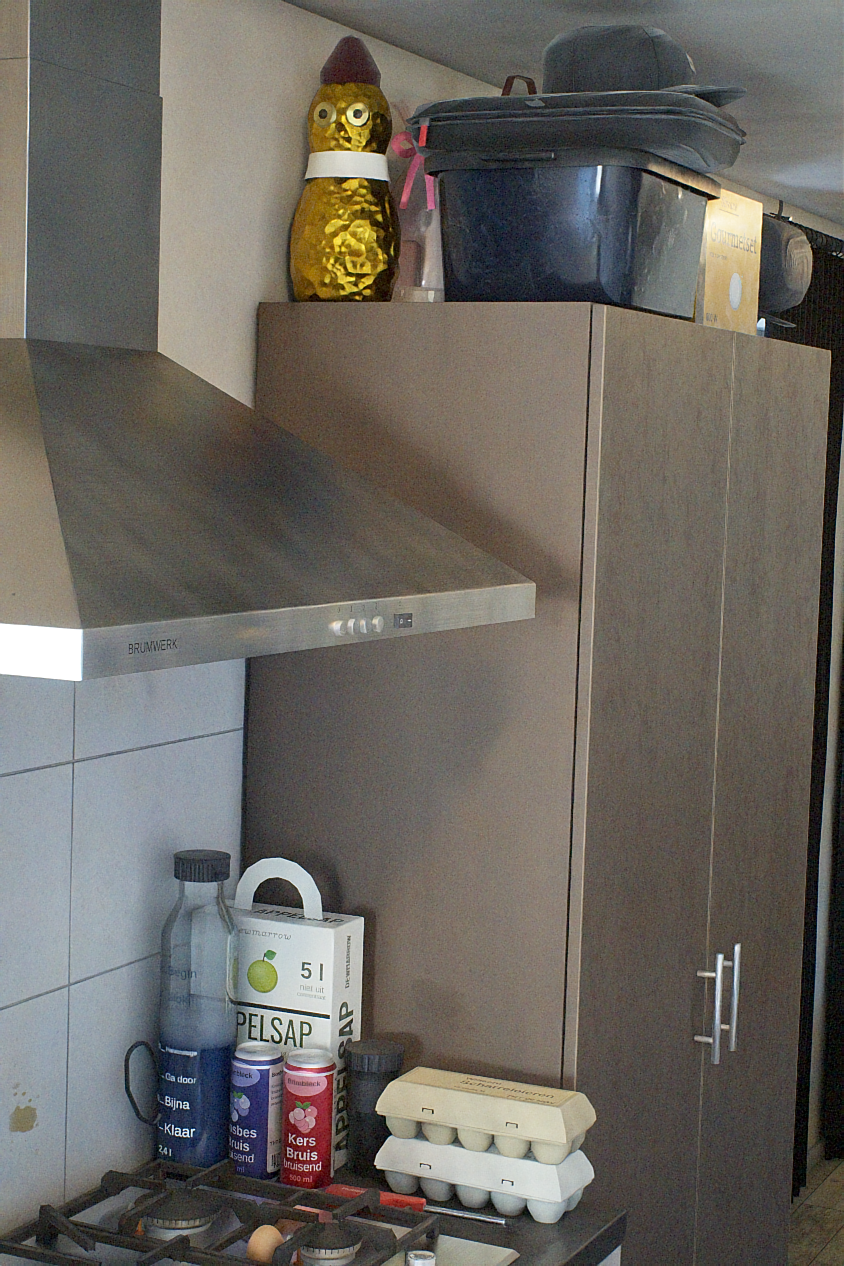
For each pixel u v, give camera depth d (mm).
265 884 2903
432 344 2745
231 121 2786
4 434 1978
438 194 2806
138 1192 2625
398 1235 2509
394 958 2824
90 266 2223
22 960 2487
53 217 2161
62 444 1967
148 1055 2742
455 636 2757
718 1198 3300
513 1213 2608
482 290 2770
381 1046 2744
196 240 2730
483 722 2747
